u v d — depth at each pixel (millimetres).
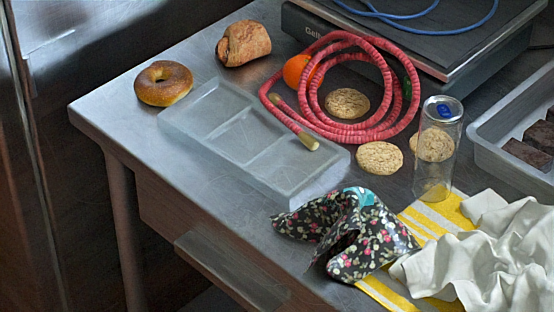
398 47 1580
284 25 1754
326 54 1625
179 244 1555
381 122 1620
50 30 1632
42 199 1837
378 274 1386
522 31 1683
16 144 1705
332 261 1377
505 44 1656
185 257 1556
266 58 1741
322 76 1647
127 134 1600
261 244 1431
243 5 1955
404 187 1513
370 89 1680
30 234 1842
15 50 1612
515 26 1625
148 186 1608
